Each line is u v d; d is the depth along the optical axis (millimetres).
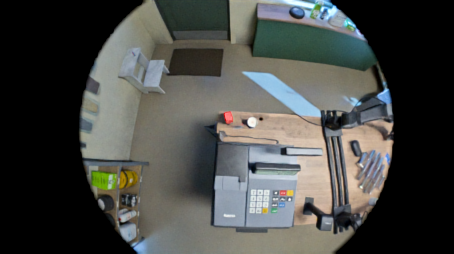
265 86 1903
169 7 1511
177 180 1624
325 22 1364
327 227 540
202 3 1491
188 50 2015
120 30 1264
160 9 1504
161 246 1444
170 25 1784
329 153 782
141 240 1387
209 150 1707
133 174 1432
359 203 734
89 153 1067
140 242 1357
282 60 2002
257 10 1373
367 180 765
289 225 597
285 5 1402
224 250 1457
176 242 1464
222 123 834
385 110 482
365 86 1947
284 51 1852
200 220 1530
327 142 797
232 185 580
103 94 1220
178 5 1497
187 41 2062
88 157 1050
